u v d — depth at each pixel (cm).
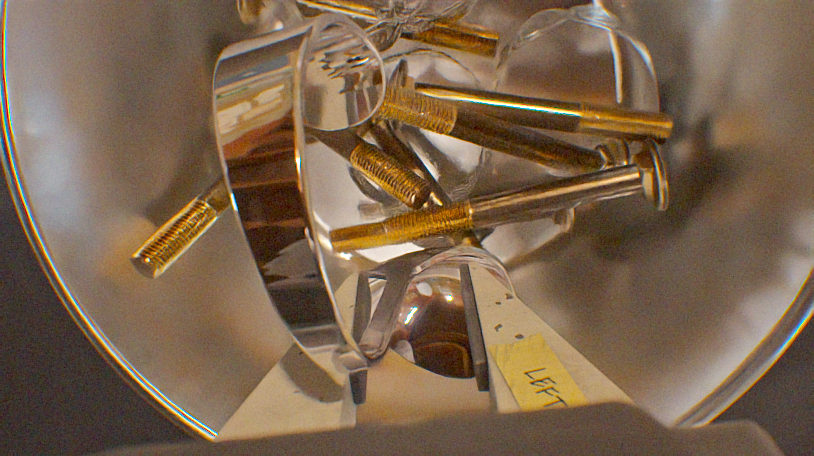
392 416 22.3
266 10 26.5
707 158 20.8
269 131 7.1
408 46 26.2
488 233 25.6
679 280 20.5
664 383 18.7
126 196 22.3
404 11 20.0
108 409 33.1
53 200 20.1
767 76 18.1
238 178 7.1
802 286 16.3
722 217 19.7
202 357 21.9
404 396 23.1
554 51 25.3
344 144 23.5
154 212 23.2
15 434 34.6
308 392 9.9
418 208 22.8
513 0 25.1
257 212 7.0
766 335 16.7
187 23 23.7
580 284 24.5
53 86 20.0
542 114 21.7
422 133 26.9
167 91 23.9
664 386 18.7
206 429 20.3
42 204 19.8
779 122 17.8
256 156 7.1
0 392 34.1
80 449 34.0
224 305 23.8
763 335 16.8
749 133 19.0
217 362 22.1
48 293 32.1
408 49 25.9
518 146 21.7
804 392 26.9
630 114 21.6
